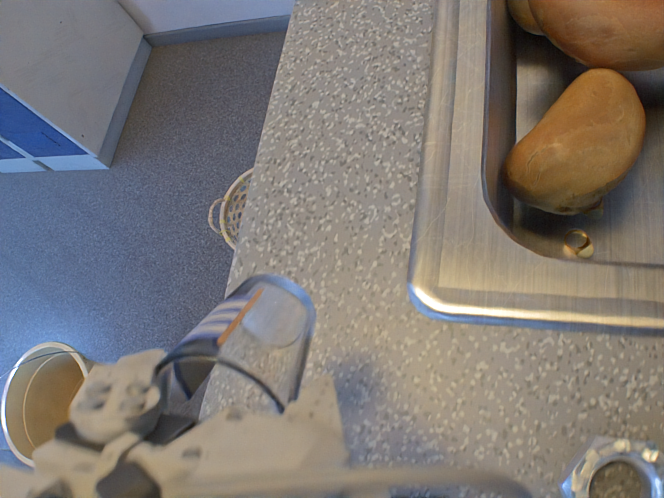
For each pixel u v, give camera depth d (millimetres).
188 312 1382
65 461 107
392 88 334
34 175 1771
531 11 414
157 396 126
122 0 1593
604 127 343
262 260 319
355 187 317
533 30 474
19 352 1518
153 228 1515
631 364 238
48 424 1245
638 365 237
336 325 291
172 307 1402
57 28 1368
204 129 1587
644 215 410
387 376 273
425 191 298
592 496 224
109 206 1600
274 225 325
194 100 1645
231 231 1327
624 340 243
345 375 280
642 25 354
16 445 1106
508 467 240
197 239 1453
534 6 404
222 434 116
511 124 472
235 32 1675
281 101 358
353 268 300
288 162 338
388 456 259
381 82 338
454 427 254
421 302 277
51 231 1646
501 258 273
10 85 1242
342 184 321
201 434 115
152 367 145
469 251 280
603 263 257
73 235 1607
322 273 304
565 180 350
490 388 255
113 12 1575
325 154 332
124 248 1523
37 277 1597
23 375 1192
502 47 412
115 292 1478
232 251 1405
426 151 307
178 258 1451
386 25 354
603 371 241
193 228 1470
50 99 1376
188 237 1465
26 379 1203
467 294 272
